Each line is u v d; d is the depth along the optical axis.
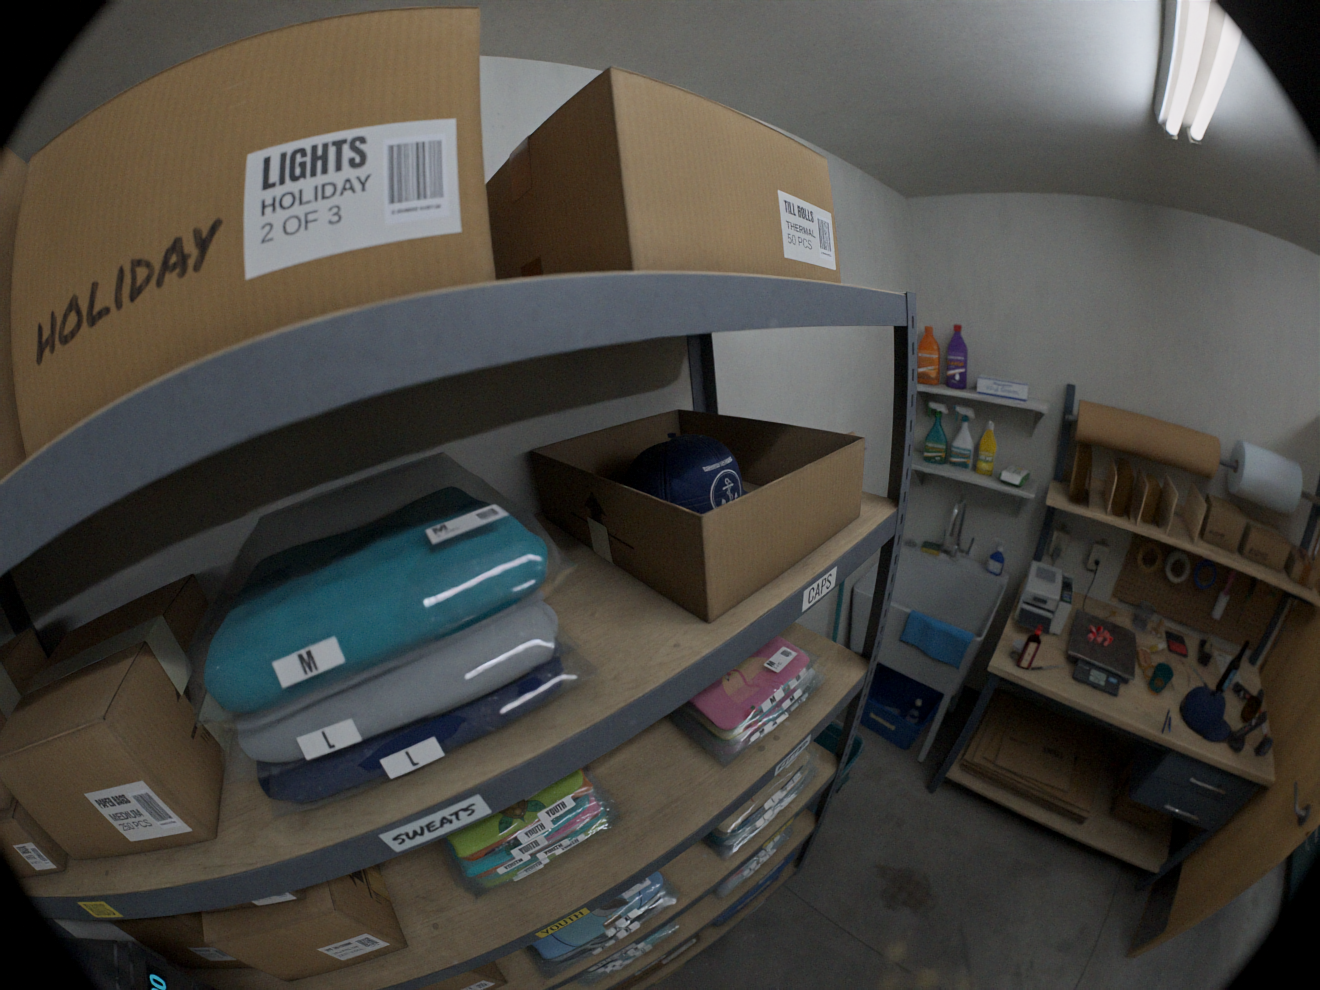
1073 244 0.877
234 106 0.089
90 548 0.232
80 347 0.074
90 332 0.077
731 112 0.307
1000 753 1.241
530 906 0.384
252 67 0.080
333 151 0.150
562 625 0.439
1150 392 0.816
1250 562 0.425
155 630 0.190
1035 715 1.338
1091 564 1.154
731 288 0.288
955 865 1.044
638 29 0.421
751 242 0.365
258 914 0.171
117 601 0.274
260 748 0.184
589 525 0.564
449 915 0.352
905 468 0.574
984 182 0.967
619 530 0.503
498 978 0.417
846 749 0.843
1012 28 0.215
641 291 0.245
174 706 0.179
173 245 0.105
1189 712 0.494
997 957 0.582
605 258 0.308
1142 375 0.827
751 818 0.709
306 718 0.210
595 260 0.318
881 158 0.973
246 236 0.138
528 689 0.311
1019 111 0.460
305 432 0.473
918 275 1.472
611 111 0.239
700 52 0.503
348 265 0.187
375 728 0.231
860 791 1.536
